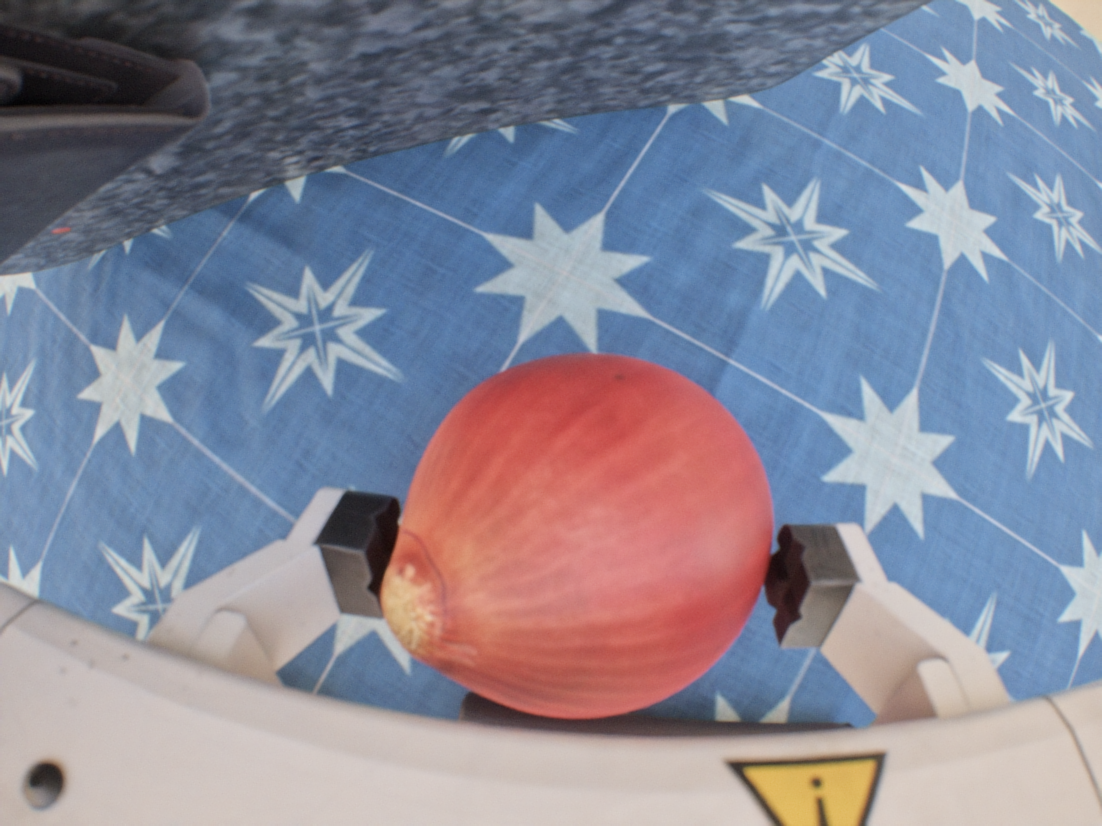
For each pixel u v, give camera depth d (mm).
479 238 164
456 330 156
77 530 139
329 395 151
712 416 88
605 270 161
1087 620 131
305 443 148
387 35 84
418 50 95
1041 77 200
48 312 160
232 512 142
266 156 135
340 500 91
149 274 162
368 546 82
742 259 163
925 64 193
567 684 71
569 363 92
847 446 148
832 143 177
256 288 160
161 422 149
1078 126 192
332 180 170
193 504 142
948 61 195
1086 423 150
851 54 191
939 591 137
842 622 79
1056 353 157
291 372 153
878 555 140
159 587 136
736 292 160
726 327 157
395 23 80
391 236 164
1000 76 196
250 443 147
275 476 145
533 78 128
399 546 79
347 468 146
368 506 90
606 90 150
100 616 132
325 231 165
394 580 73
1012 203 174
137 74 61
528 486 74
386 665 133
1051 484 144
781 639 85
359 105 118
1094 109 198
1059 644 130
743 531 79
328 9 68
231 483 144
